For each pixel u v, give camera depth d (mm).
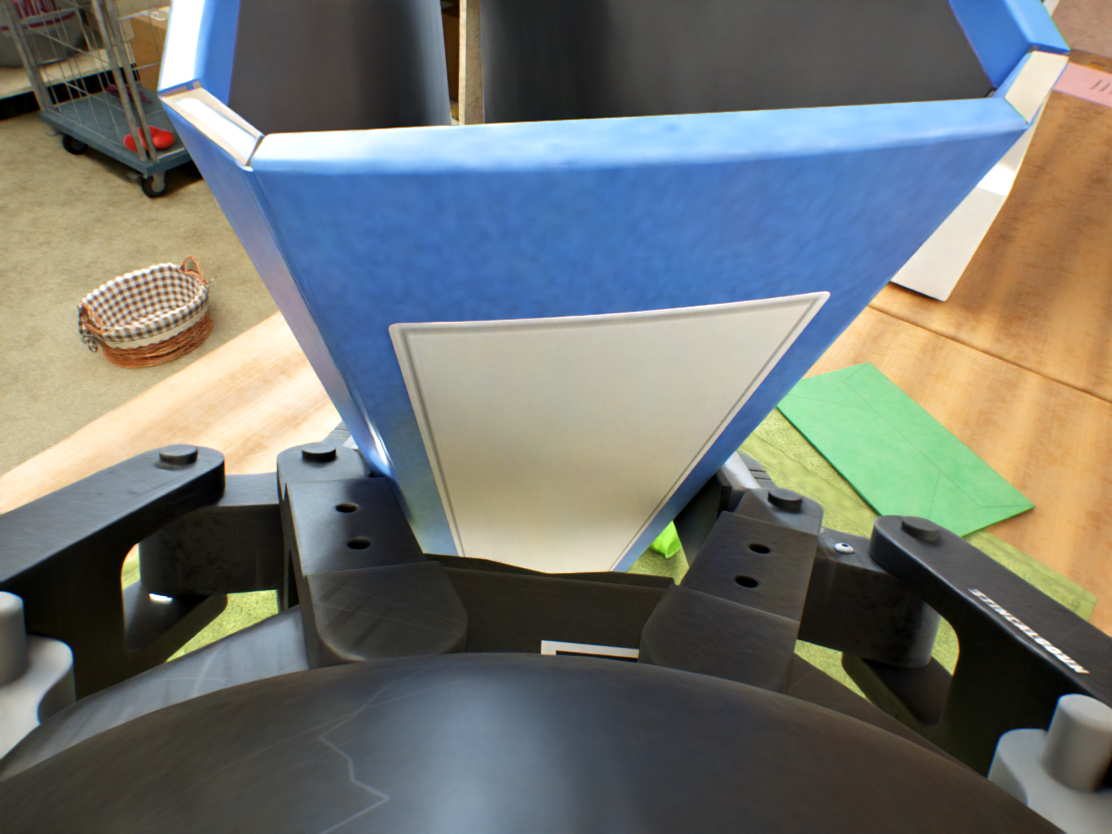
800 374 84
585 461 101
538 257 54
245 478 114
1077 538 495
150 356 1800
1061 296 714
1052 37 51
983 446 551
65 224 2208
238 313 1996
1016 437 562
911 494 499
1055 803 69
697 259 57
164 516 95
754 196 50
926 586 97
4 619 68
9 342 1830
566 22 184
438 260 53
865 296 68
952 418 570
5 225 2174
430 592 64
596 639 75
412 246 51
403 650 56
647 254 55
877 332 642
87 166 2454
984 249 766
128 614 102
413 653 56
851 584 107
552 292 59
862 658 110
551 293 59
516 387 75
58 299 1963
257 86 56
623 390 79
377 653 55
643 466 108
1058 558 481
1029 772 72
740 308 65
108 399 1728
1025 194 869
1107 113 1092
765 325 69
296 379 529
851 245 58
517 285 57
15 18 2225
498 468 100
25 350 1816
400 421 82
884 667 108
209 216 2316
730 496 121
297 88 69
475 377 72
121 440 474
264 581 109
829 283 64
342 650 55
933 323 660
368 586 64
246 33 54
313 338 67
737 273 59
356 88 101
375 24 123
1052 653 80
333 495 88
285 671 65
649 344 69
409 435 87
